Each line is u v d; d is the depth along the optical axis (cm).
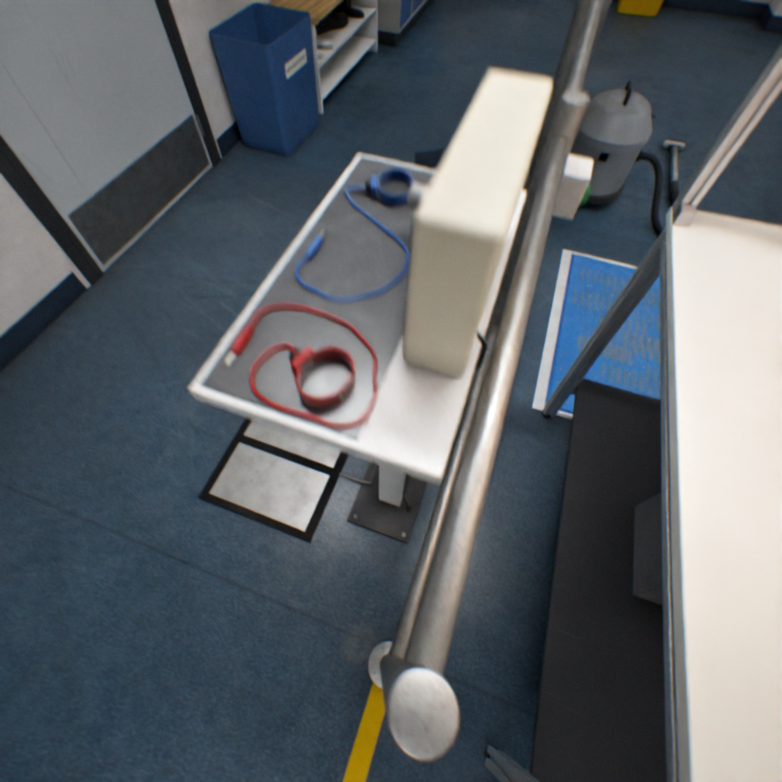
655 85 288.9
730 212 215.6
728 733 41.0
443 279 37.0
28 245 155.9
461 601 119.8
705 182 77.4
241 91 216.9
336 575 123.2
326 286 56.0
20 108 141.0
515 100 42.8
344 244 60.4
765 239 79.6
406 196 64.4
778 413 59.7
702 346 66.0
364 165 71.1
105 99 166.1
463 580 36.6
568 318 175.8
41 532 128.9
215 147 229.0
